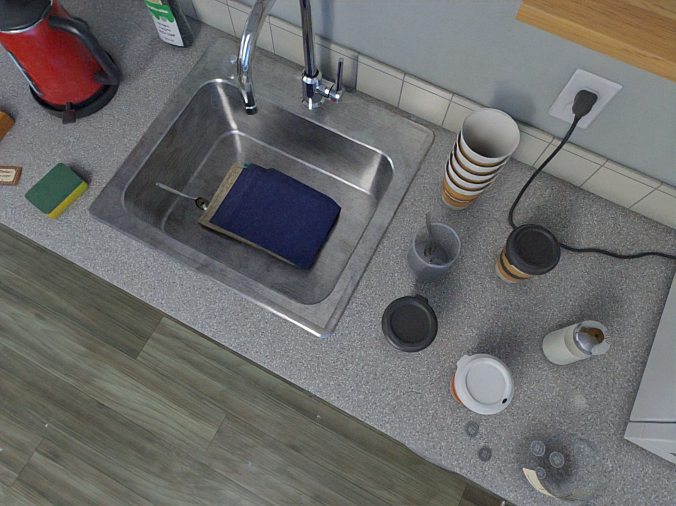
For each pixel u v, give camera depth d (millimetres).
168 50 1078
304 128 1057
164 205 1116
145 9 1114
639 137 802
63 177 942
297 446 1666
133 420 1691
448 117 978
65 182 939
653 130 777
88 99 1001
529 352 870
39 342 1776
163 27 1023
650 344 875
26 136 1007
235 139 1201
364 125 1015
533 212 956
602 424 831
